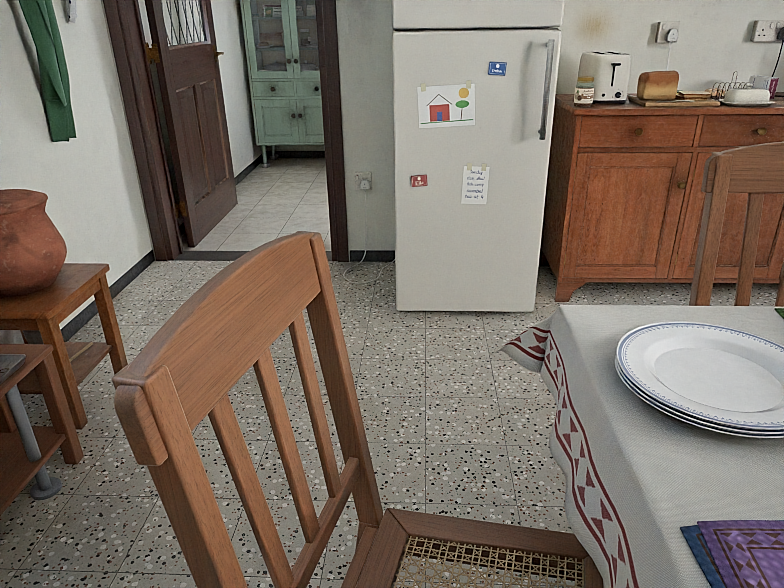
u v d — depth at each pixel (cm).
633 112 234.8
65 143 245.9
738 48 267.8
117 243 288.2
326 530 82.6
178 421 52.9
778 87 274.1
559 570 97.0
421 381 216.7
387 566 91.2
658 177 247.9
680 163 244.2
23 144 220.1
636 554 61.5
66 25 245.9
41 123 230.4
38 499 165.9
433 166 230.6
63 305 181.1
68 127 236.2
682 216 253.8
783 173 122.1
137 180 307.9
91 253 265.7
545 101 212.4
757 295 277.0
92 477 174.1
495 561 92.4
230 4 452.5
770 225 254.6
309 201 425.8
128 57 281.9
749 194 124.8
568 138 251.4
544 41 209.4
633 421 74.6
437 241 244.0
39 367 163.9
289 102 493.3
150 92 297.6
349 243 317.8
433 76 216.2
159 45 295.6
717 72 272.5
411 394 209.5
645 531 61.6
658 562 58.0
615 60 238.9
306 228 372.5
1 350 162.2
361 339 245.2
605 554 69.4
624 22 265.4
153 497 166.5
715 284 288.6
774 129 236.6
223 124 389.6
